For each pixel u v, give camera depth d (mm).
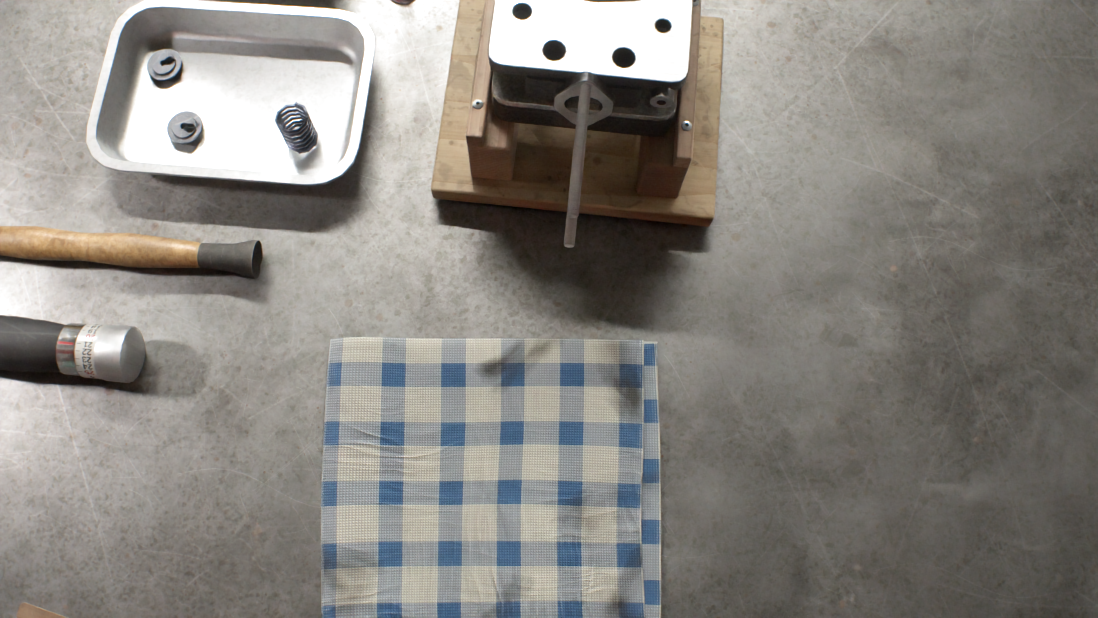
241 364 577
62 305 583
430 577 541
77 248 573
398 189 611
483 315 590
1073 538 562
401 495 552
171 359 576
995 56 652
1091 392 587
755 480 567
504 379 571
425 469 557
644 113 533
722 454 571
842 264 606
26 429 561
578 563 545
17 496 550
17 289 585
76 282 588
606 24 516
